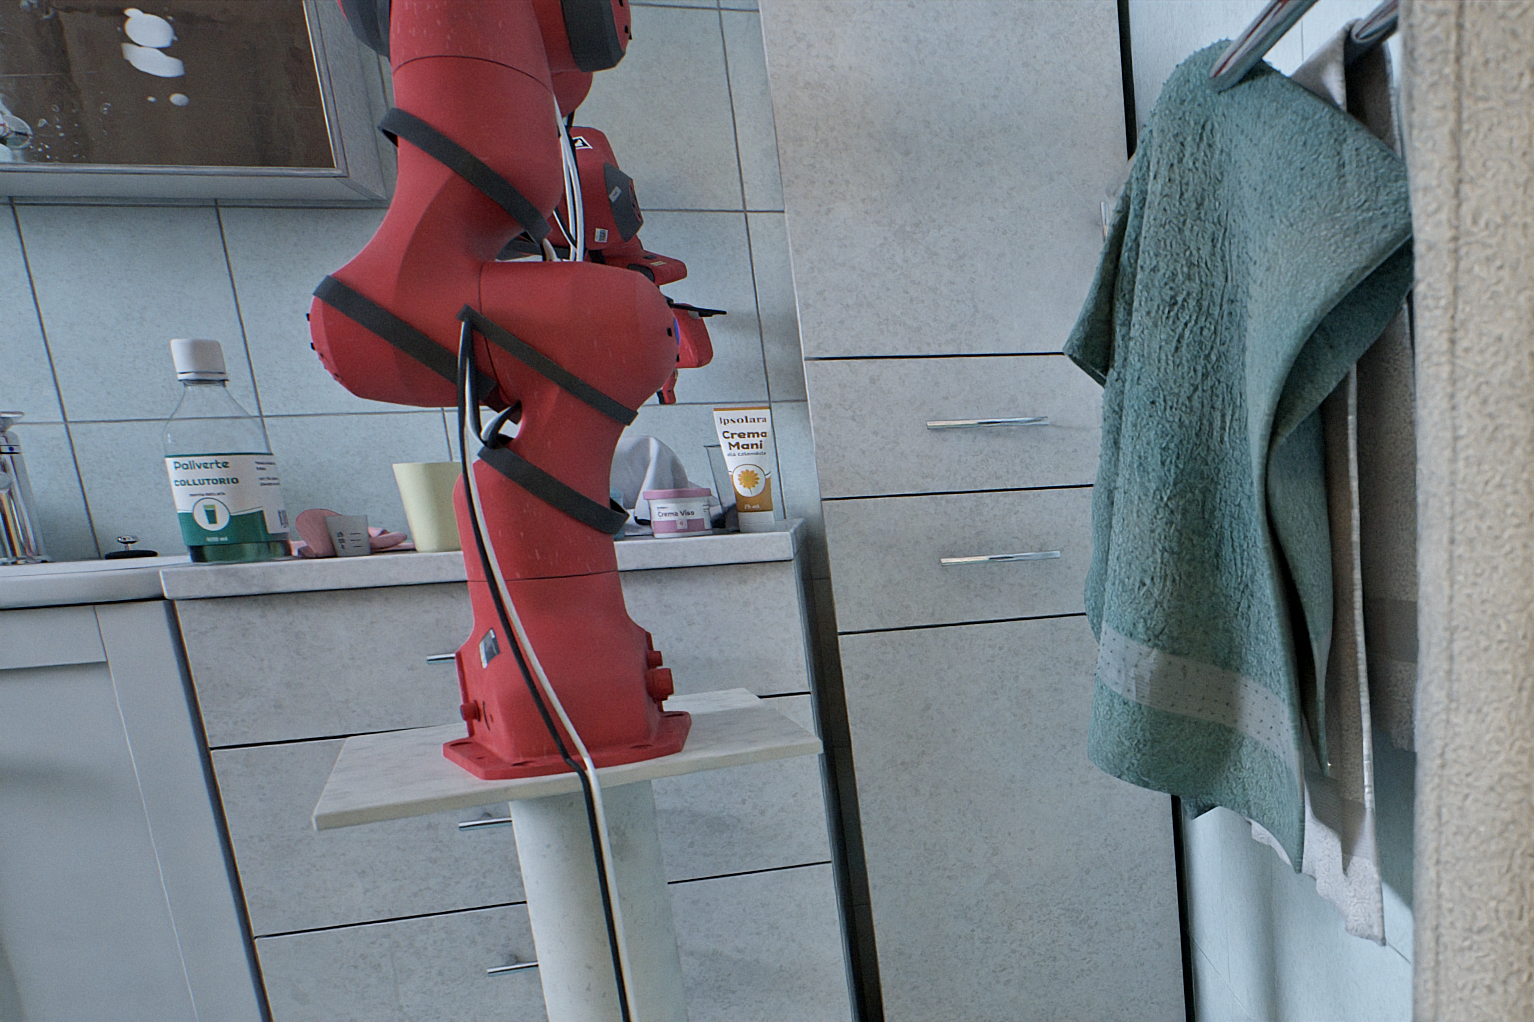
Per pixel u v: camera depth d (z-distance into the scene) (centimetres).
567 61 112.6
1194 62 83.1
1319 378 76.3
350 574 127.7
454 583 131.9
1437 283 46.0
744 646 141.7
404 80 98.5
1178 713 93.1
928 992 167.4
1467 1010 48.2
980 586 159.6
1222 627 92.4
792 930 149.2
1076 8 150.3
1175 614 91.2
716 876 146.3
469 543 102.5
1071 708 166.1
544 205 104.1
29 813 125.8
